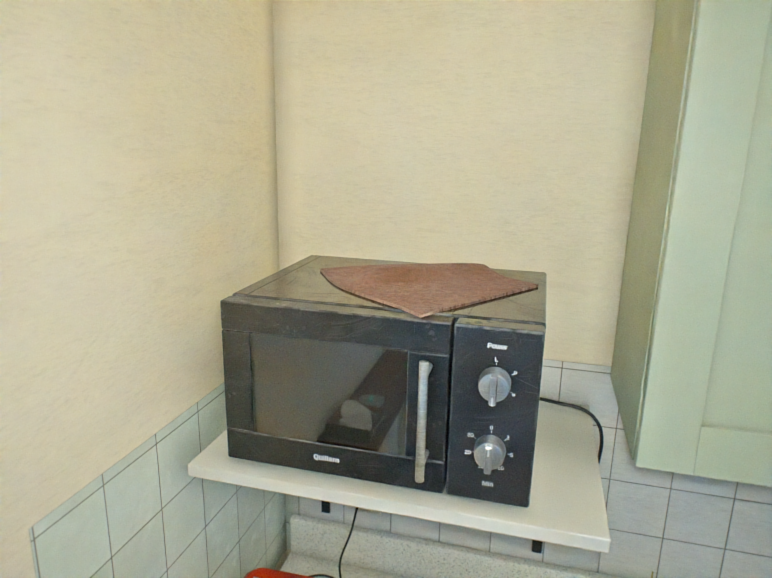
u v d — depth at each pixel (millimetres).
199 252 919
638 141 980
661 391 752
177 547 927
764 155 668
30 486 638
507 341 721
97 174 695
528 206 1051
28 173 602
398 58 1049
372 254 1149
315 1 1063
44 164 621
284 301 815
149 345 817
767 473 742
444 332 740
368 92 1077
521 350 719
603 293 1053
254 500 1185
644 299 812
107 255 723
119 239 741
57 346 658
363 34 1055
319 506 1322
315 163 1136
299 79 1105
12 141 581
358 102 1086
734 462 749
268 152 1118
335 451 823
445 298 823
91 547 738
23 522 633
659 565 1144
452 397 758
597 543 738
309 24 1076
